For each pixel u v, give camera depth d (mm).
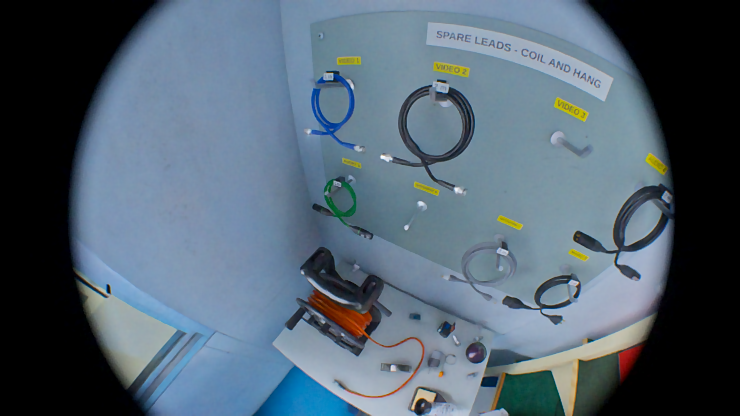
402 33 205
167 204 248
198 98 230
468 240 384
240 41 236
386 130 331
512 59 158
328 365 503
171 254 275
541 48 127
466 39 172
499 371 568
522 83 170
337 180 405
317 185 585
